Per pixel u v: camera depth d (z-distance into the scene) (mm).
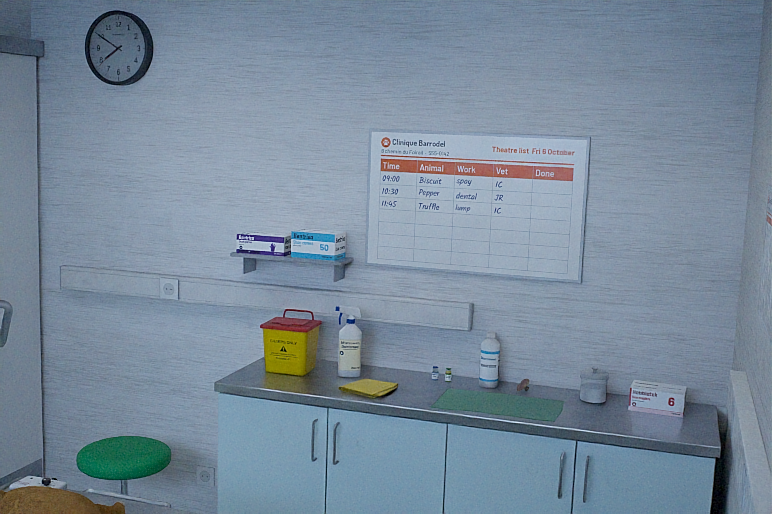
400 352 3583
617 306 3310
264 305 3683
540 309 3396
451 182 3426
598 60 3225
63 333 4053
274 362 3447
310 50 3542
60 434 4126
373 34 3459
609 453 2922
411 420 3112
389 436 3144
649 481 2894
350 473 3206
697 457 2840
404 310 3506
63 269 3955
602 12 3200
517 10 3288
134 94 3798
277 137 3628
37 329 4033
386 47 3450
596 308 3334
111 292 3894
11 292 3854
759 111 2894
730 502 2781
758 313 2399
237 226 3729
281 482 3293
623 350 3323
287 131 3613
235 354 3804
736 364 3023
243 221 3718
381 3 3435
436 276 3501
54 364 4089
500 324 3449
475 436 3051
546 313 3391
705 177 3165
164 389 3930
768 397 2002
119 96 3821
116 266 3927
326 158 3577
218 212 3747
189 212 3788
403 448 3134
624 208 3260
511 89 3329
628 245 3272
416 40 3412
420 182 3462
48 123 3943
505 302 3433
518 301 3418
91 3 3808
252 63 3622
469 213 3420
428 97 3425
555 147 3295
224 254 3763
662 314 3266
